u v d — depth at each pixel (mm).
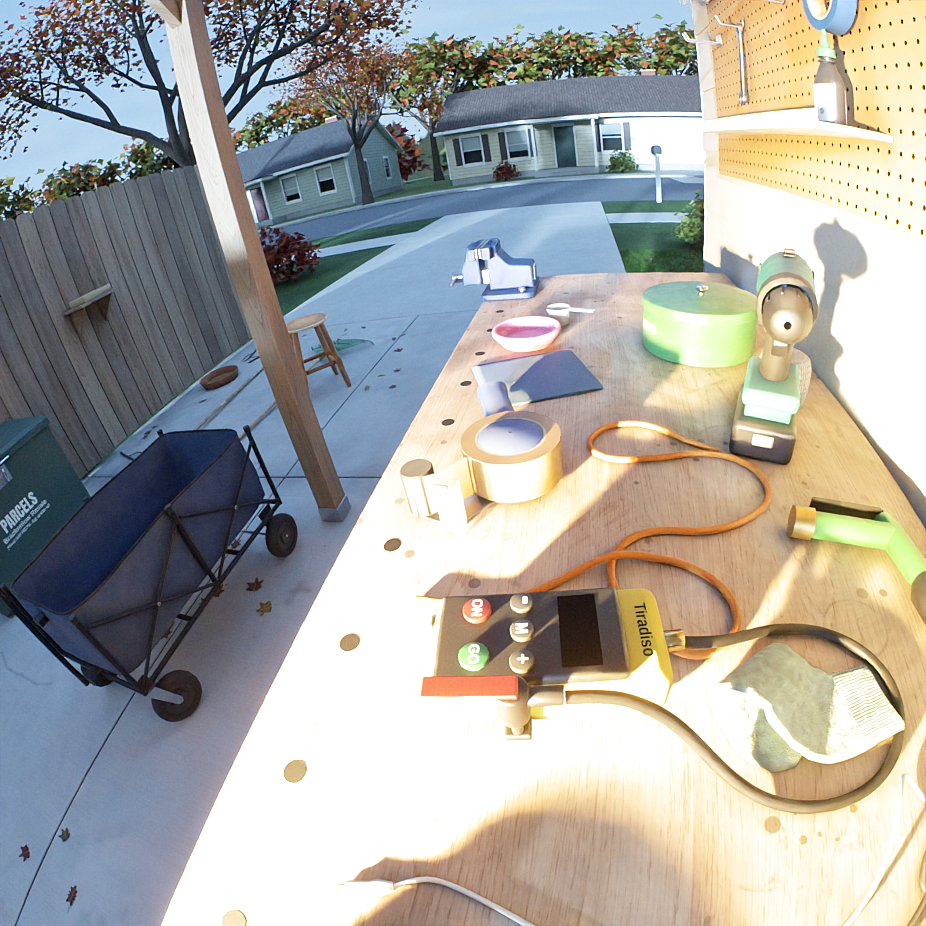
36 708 1348
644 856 233
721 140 900
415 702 347
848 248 501
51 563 1256
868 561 363
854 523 368
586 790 275
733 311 648
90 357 2754
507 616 330
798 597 355
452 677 271
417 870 248
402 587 444
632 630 309
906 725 241
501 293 1104
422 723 332
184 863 937
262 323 1484
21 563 1846
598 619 315
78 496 2210
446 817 274
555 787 280
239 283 1406
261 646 1522
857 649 295
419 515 511
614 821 255
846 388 562
